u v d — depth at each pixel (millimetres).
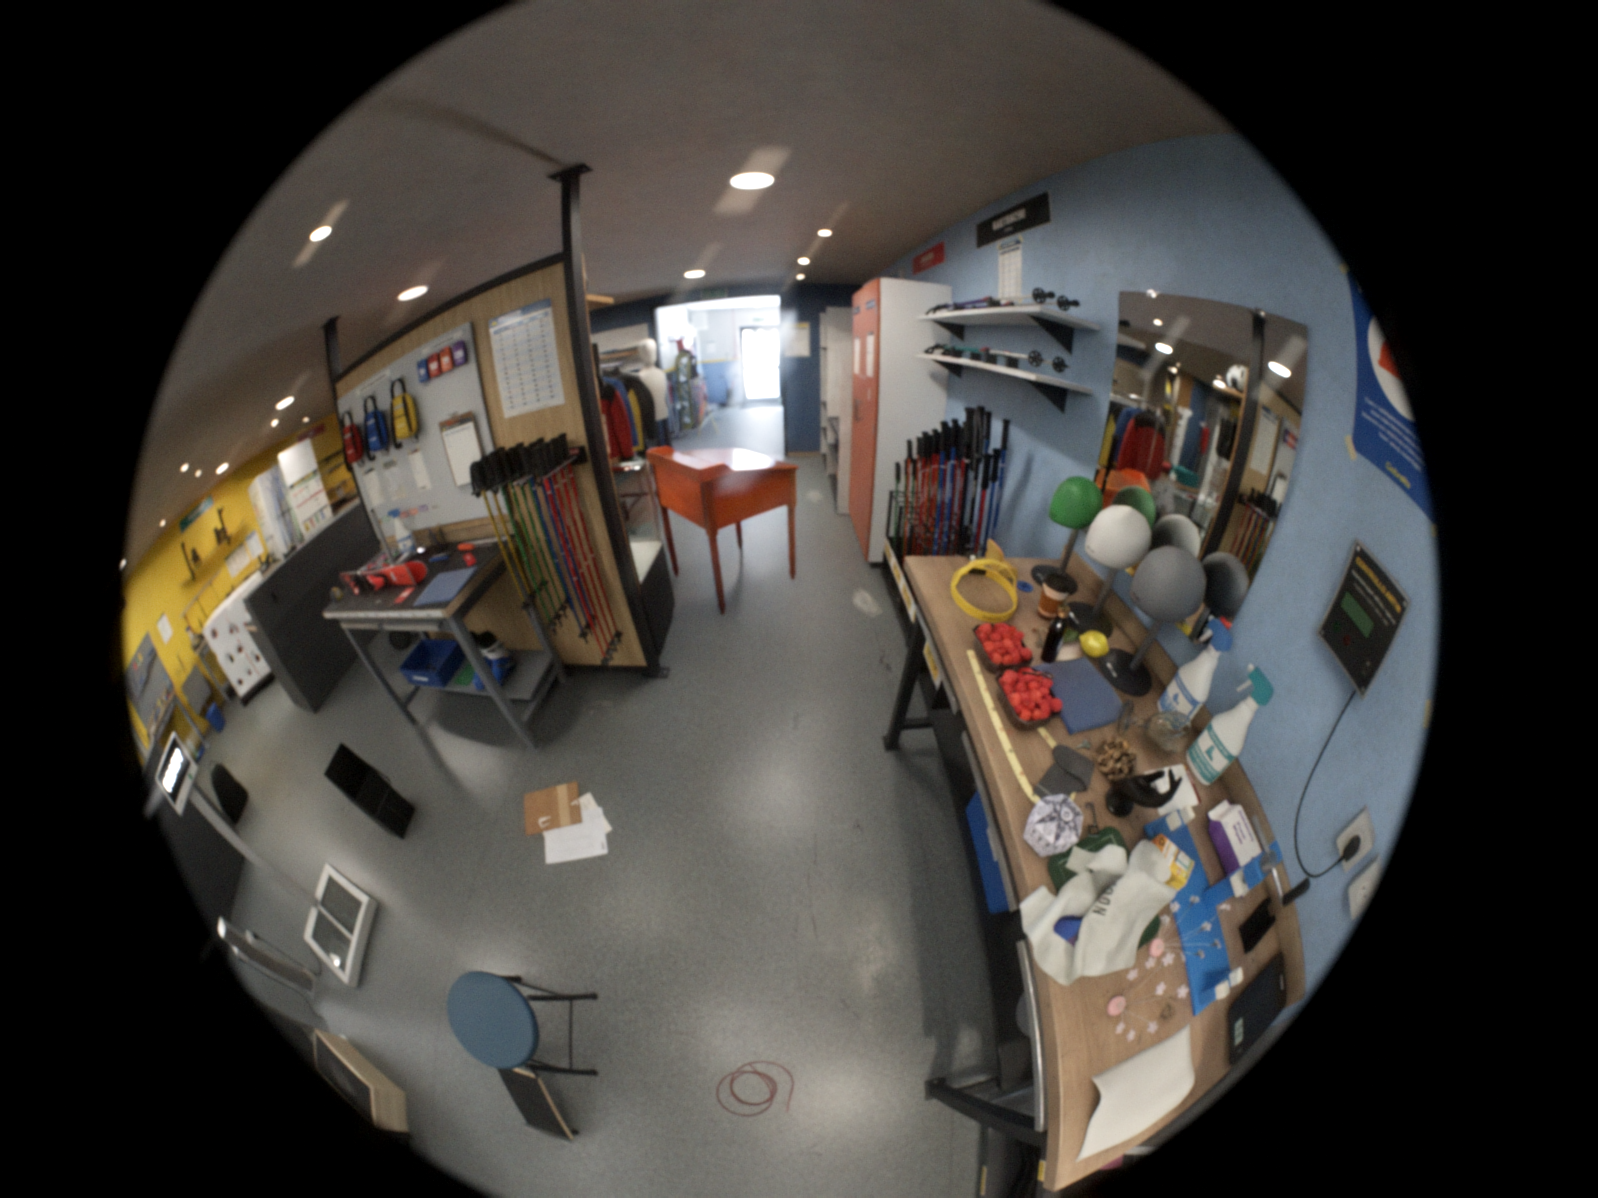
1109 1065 140
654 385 3601
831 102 497
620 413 2804
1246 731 393
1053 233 792
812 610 2517
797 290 4032
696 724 1831
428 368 1065
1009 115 369
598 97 343
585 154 629
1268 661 388
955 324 1717
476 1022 431
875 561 2855
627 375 3054
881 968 938
